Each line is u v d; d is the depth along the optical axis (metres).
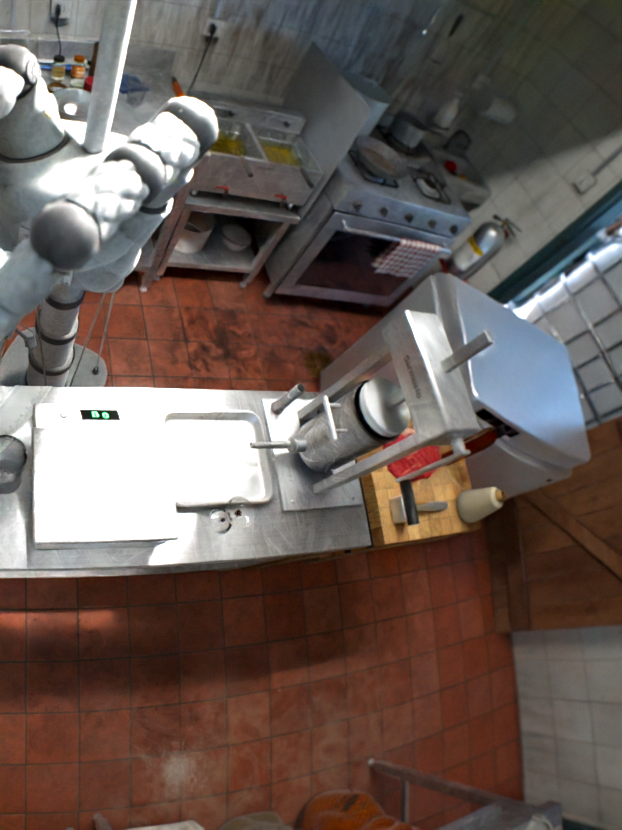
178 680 1.636
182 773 1.482
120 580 1.799
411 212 1.578
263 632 1.697
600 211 1.136
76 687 1.635
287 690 1.593
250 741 1.519
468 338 1.142
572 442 0.993
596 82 0.990
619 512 1.065
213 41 1.637
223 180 1.732
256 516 1.024
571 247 1.367
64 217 0.597
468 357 0.585
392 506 1.010
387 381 0.818
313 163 1.659
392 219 1.638
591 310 1.493
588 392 1.566
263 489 1.047
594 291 1.456
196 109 0.678
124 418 1.047
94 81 0.779
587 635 1.162
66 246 0.606
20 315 0.702
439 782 1.044
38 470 0.957
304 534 1.003
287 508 1.016
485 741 1.385
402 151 1.680
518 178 1.529
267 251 2.104
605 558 1.086
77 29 1.660
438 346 0.661
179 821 1.402
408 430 1.098
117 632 1.717
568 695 1.180
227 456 1.082
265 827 1.260
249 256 2.277
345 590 1.748
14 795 1.465
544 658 1.356
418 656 1.599
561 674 1.244
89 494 0.937
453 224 1.581
